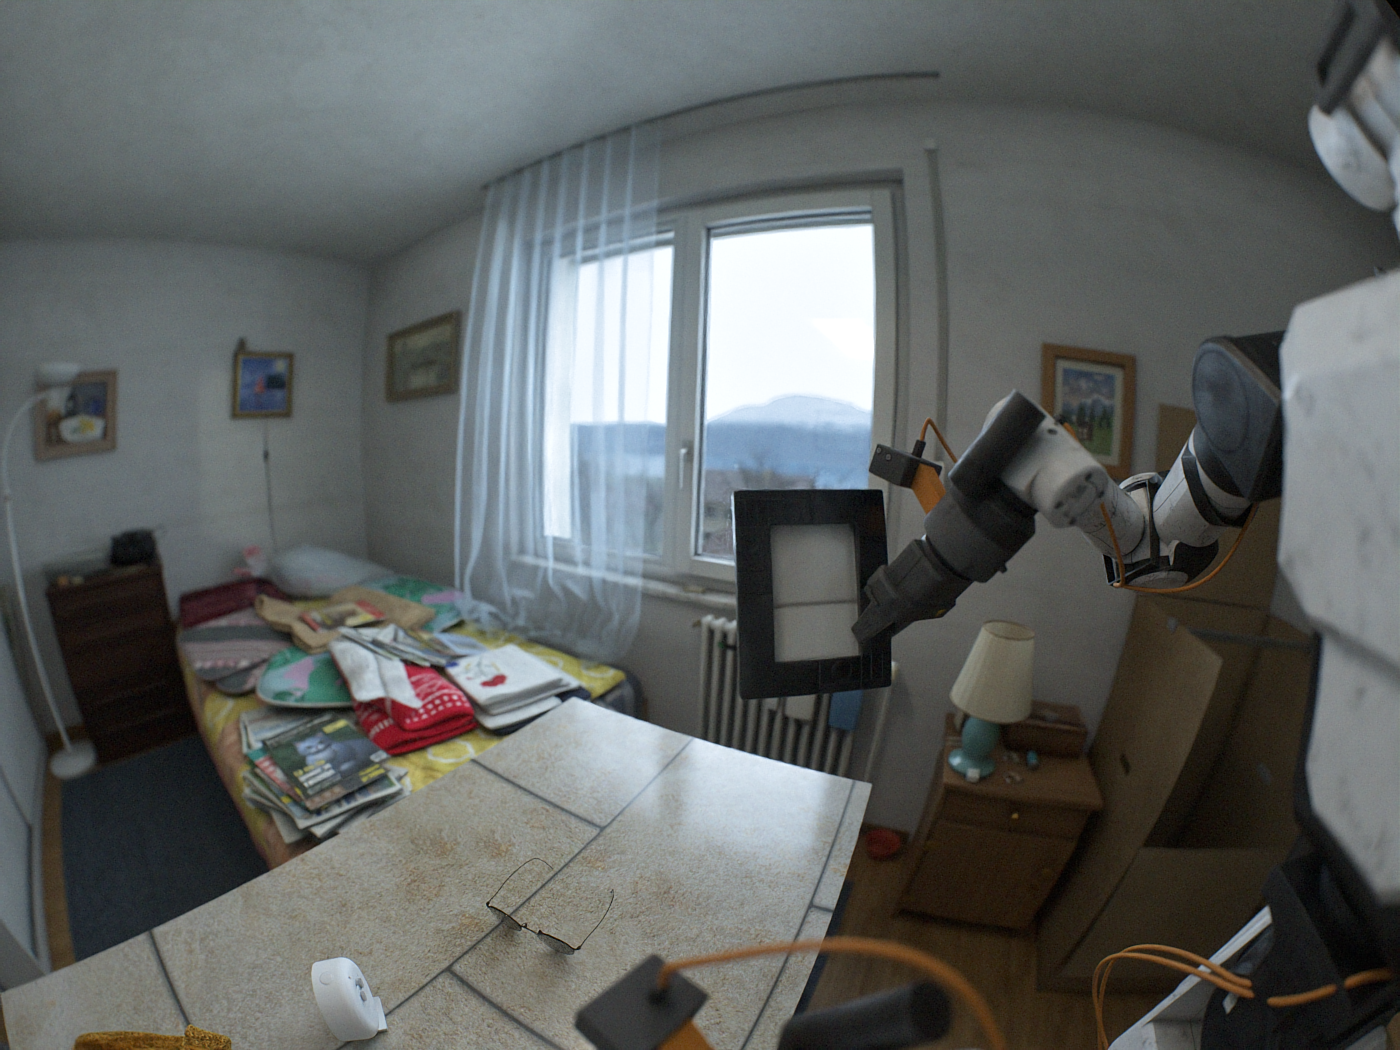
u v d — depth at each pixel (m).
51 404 0.900
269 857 0.718
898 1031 0.130
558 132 1.317
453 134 1.232
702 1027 0.347
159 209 0.974
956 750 1.041
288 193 1.310
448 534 2.246
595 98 1.133
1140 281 0.822
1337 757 0.070
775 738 1.462
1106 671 1.030
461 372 2.040
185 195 0.987
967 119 0.936
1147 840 0.926
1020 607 1.145
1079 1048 0.484
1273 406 0.147
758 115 1.215
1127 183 0.756
